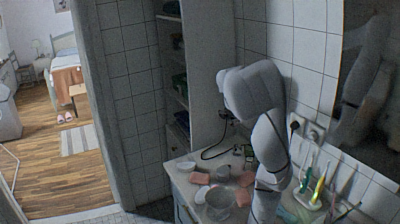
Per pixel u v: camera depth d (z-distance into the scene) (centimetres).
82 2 130.2
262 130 43.3
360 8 38.2
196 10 105.9
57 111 369.7
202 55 111.1
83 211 170.1
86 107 328.1
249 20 101.1
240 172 91.5
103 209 170.9
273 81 33.9
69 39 538.4
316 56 67.3
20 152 264.0
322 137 64.7
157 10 137.4
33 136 300.2
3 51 461.2
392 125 30.6
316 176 67.5
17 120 306.9
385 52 32.8
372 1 34.6
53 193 193.5
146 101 151.9
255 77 35.7
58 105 391.9
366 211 41.4
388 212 32.6
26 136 301.3
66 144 274.7
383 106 33.5
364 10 37.2
